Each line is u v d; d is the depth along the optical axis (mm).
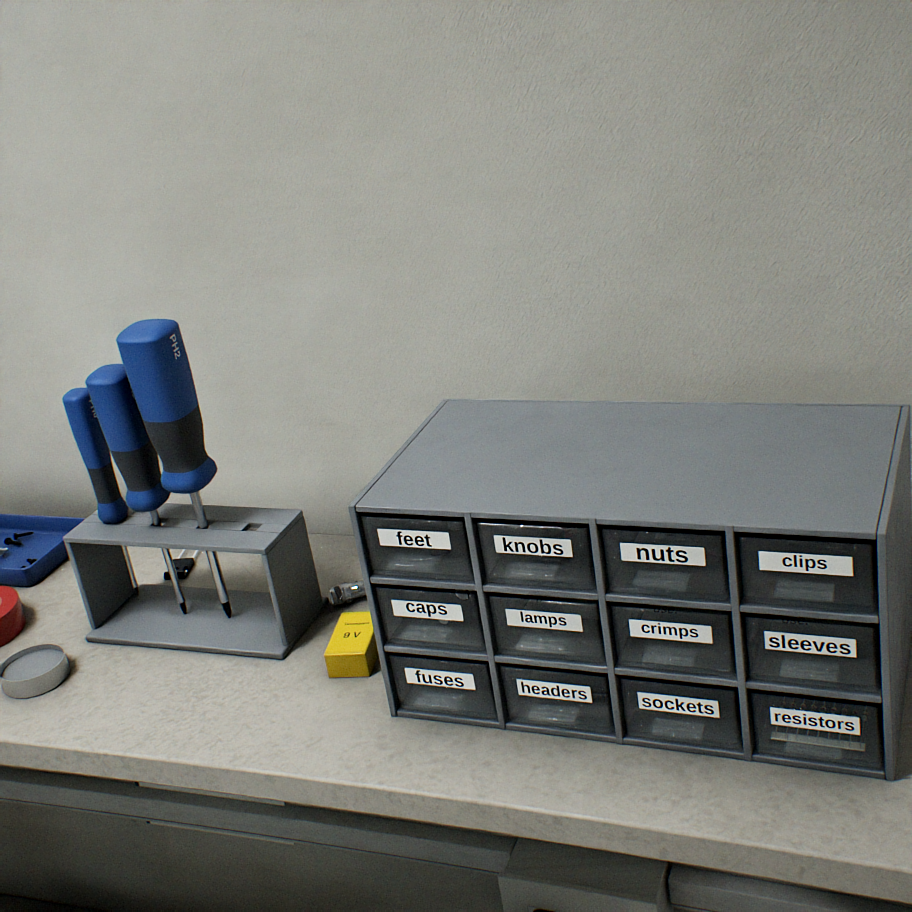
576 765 679
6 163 908
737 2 692
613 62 728
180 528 827
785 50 694
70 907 1260
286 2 782
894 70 680
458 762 695
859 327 744
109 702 798
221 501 976
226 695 785
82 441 821
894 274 725
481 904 1066
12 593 902
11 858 1267
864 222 718
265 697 776
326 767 708
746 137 720
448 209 802
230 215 861
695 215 749
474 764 692
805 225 730
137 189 879
